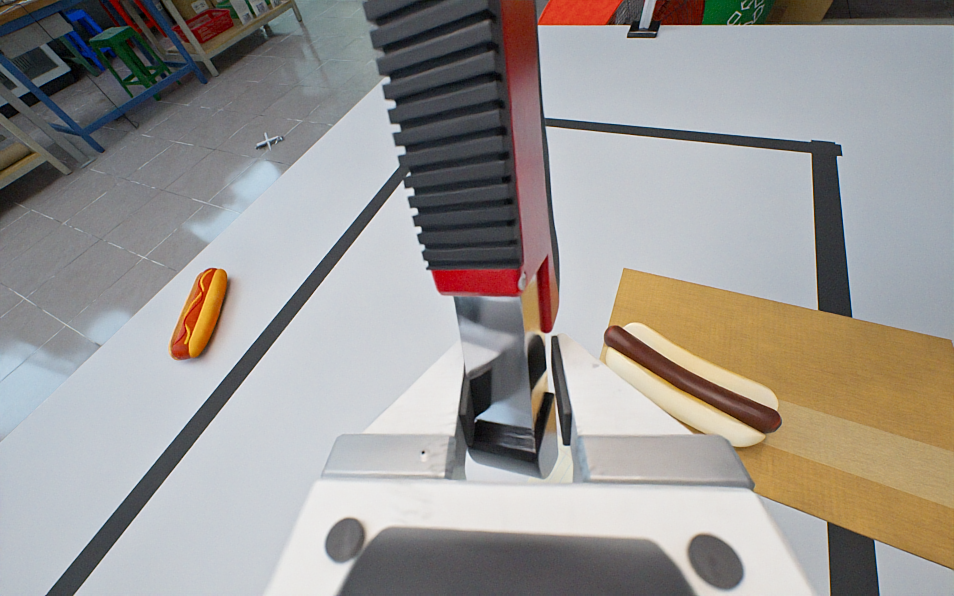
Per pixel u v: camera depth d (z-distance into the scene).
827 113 0.543
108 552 0.346
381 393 0.396
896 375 0.325
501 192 0.065
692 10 1.167
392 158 0.655
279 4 3.377
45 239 2.008
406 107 0.065
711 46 0.706
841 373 0.333
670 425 0.077
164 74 3.161
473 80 0.060
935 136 0.484
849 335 0.351
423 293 0.466
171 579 0.325
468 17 0.056
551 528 0.052
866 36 0.643
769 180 0.485
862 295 0.375
